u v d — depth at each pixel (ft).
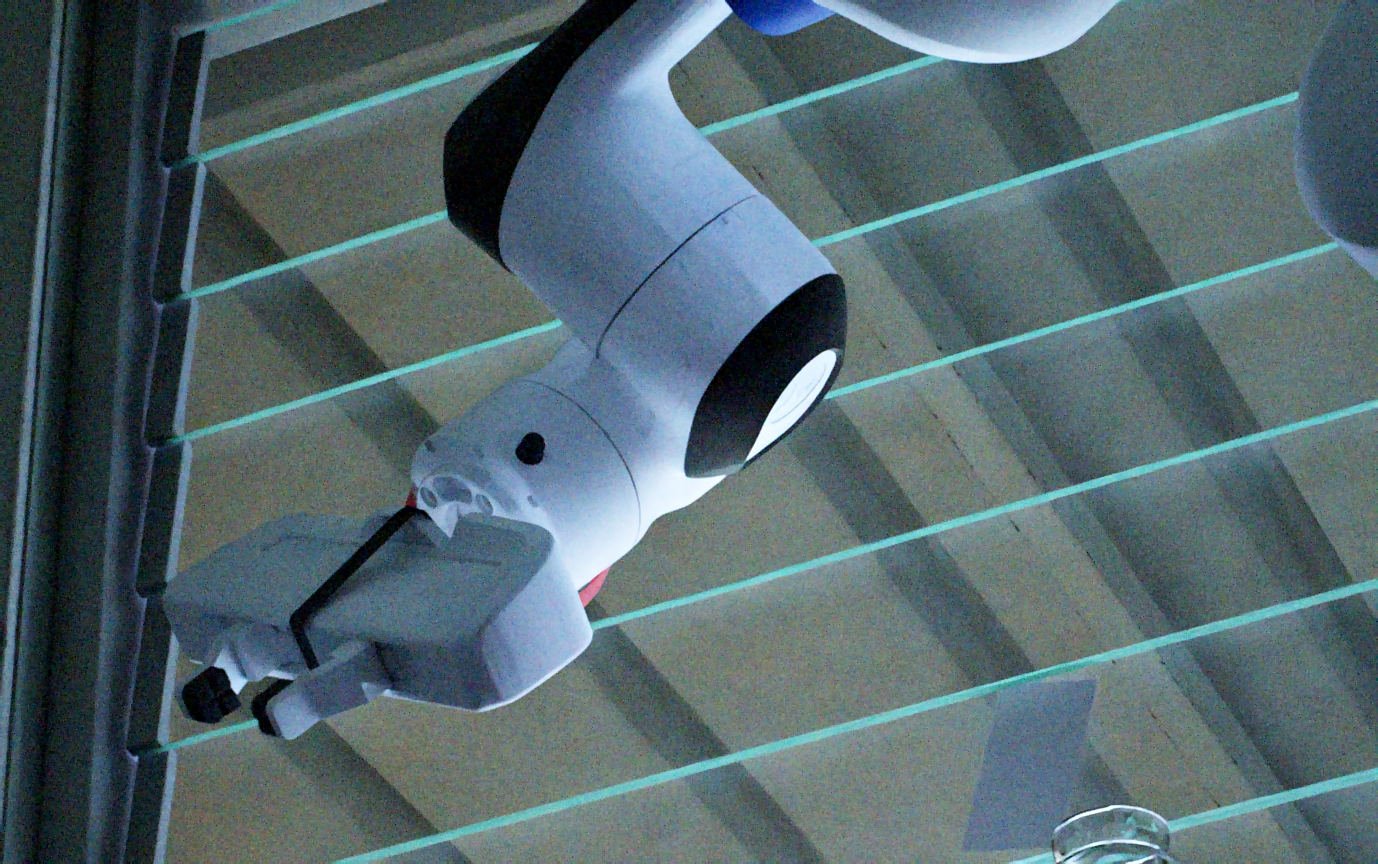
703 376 5.383
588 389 5.560
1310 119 3.565
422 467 5.586
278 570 5.495
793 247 5.437
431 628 5.182
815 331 5.424
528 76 5.383
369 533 5.492
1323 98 3.545
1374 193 3.498
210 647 5.405
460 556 5.356
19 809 6.757
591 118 5.387
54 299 7.349
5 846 6.684
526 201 5.413
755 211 5.440
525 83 5.385
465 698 5.184
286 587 5.435
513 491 5.476
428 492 5.578
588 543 5.519
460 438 5.490
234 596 5.462
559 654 5.257
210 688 5.332
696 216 5.394
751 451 5.556
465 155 5.427
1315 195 3.574
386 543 5.465
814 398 5.603
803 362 5.425
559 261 5.421
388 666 5.285
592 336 5.460
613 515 5.543
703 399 5.400
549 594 5.240
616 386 5.536
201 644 5.545
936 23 4.980
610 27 5.304
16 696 6.847
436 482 5.544
